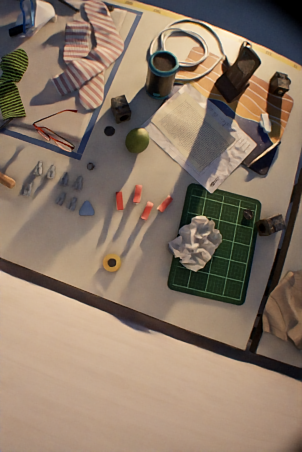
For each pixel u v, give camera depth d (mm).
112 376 295
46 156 720
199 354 587
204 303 676
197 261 683
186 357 515
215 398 333
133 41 752
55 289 740
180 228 689
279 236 690
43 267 691
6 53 754
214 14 1641
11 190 712
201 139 714
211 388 370
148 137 671
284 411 356
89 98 727
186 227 692
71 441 161
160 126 720
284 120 719
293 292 691
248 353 878
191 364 473
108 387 263
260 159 700
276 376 620
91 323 509
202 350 648
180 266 683
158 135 720
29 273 856
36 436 154
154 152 717
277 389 485
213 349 719
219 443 216
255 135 715
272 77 710
